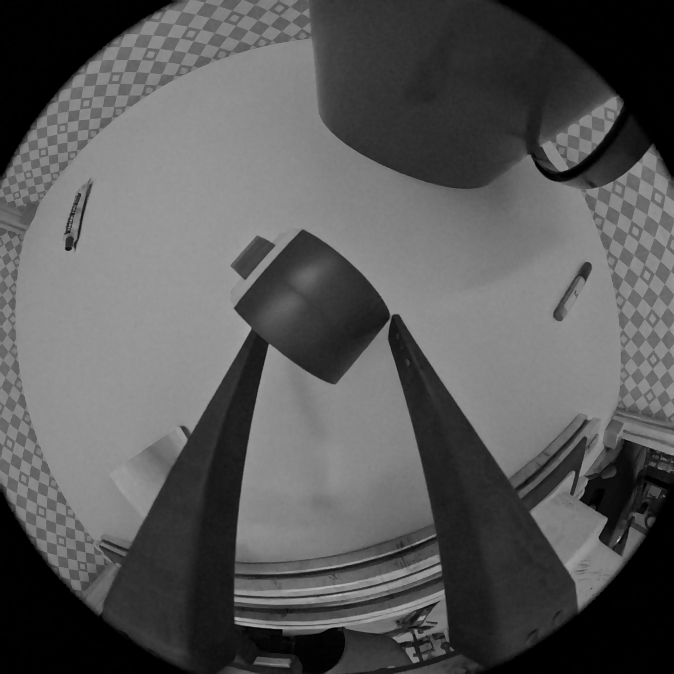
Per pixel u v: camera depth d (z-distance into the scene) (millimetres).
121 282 138
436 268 152
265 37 122
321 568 132
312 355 80
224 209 144
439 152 111
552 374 160
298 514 147
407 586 140
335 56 63
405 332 90
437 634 927
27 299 118
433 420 59
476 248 154
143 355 140
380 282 150
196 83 137
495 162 106
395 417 151
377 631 918
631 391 146
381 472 150
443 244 152
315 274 76
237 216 144
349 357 92
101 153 128
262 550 145
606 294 171
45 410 124
